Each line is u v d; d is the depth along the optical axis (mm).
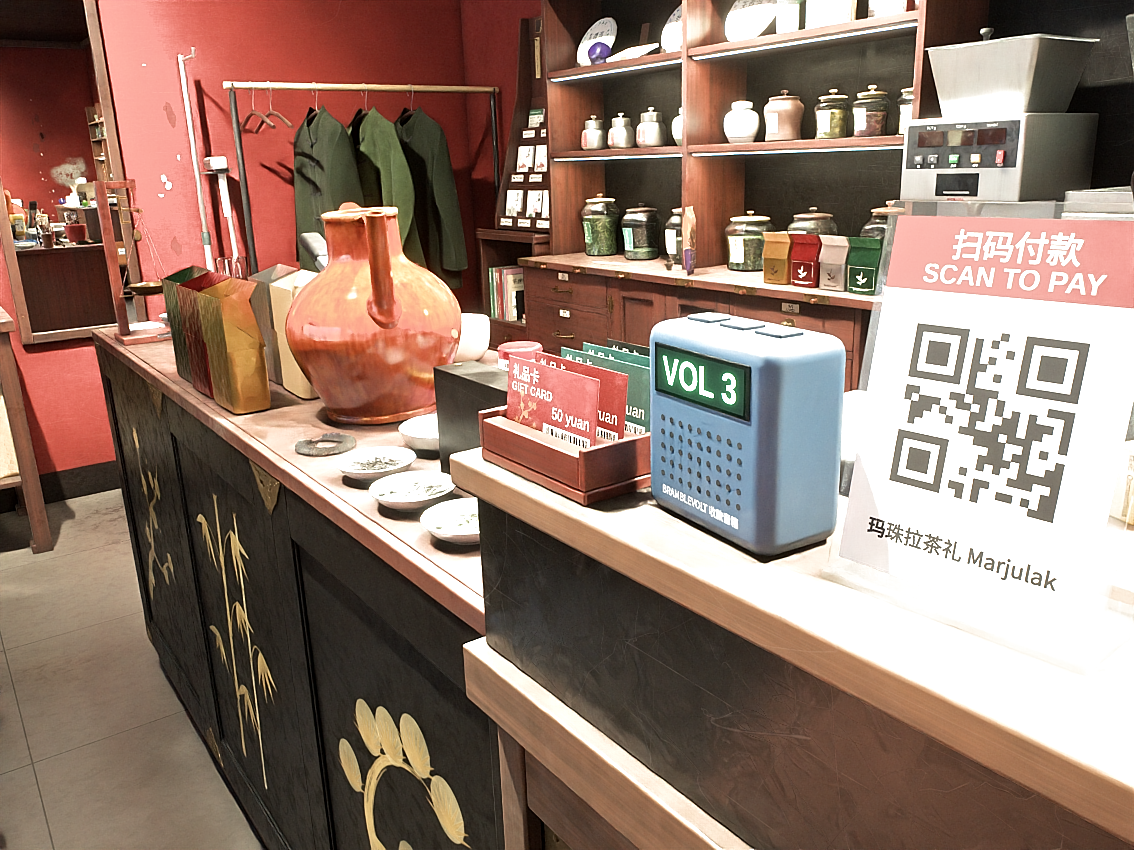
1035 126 1839
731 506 401
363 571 927
